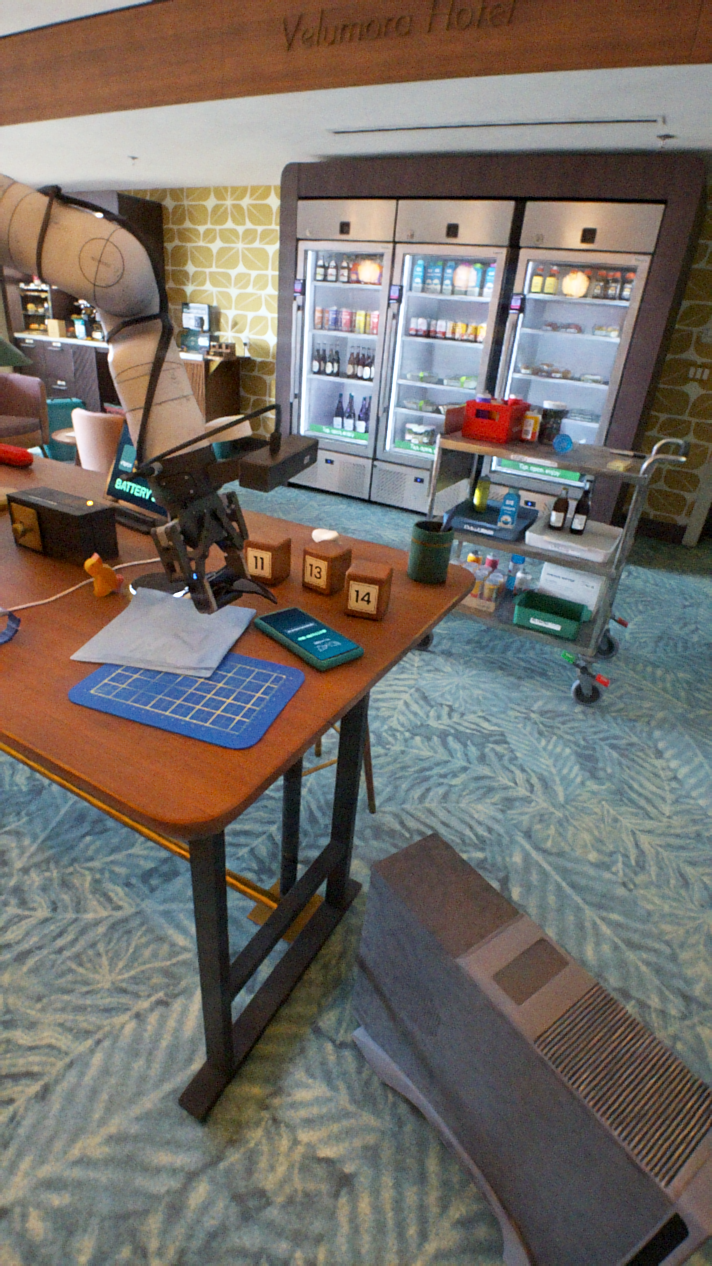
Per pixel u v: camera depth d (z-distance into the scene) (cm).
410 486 446.5
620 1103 72.3
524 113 282.2
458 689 244.5
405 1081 109.4
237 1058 114.5
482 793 190.8
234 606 89.7
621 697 249.3
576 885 161.2
